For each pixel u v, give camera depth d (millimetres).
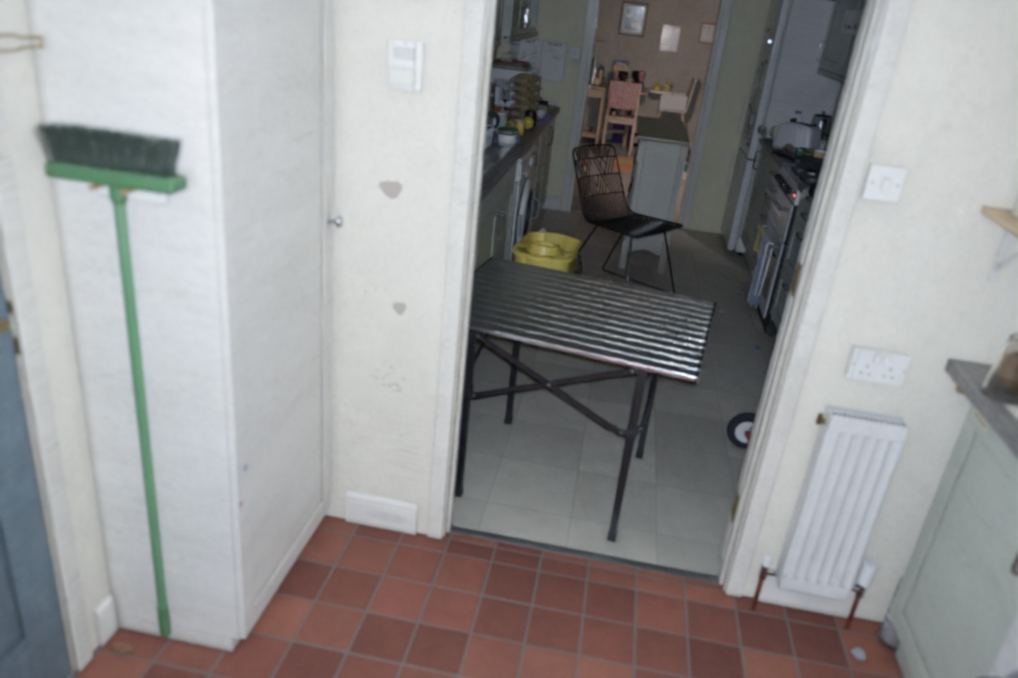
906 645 2081
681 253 5859
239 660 2027
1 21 1406
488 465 2977
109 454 1852
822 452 2115
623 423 3384
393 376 2353
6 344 1543
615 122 9272
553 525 2680
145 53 1452
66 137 1471
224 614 1999
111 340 1721
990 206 1883
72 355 1743
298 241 1974
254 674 1992
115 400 1785
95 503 1915
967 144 1843
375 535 2536
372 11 1948
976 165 1857
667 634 2267
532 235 4451
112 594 2038
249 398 1835
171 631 2057
